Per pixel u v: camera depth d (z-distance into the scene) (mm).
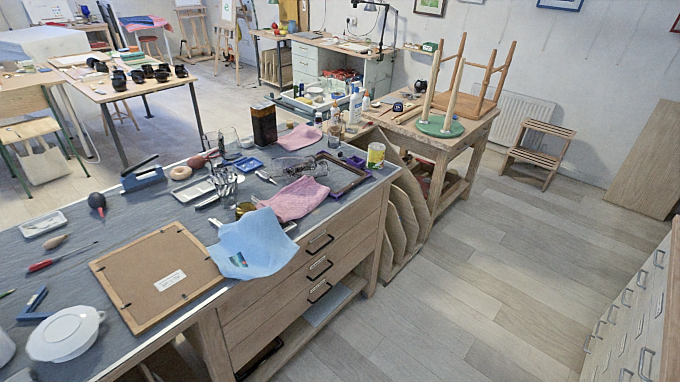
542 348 1824
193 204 1281
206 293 959
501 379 1682
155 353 1558
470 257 2351
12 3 4319
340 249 1483
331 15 4331
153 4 5494
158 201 1287
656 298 1207
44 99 2546
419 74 3868
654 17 2469
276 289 1225
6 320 869
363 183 1441
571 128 3101
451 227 2600
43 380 756
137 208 1249
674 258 1205
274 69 4666
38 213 2542
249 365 1525
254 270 1024
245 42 5631
